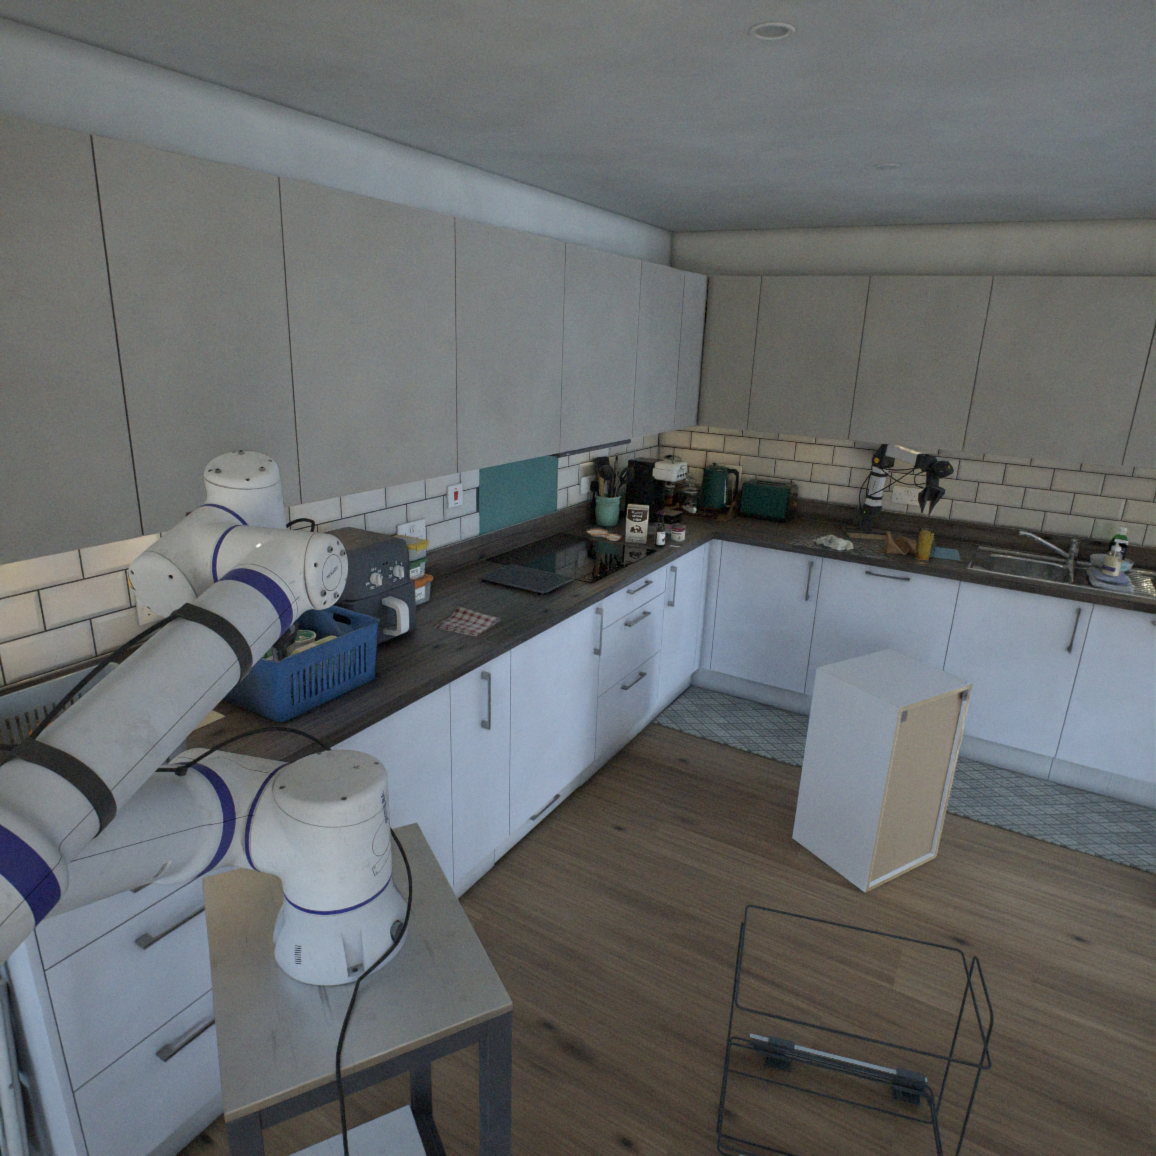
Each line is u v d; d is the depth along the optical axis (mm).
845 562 3544
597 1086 1919
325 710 1885
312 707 1882
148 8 1431
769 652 3847
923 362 3366
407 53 1633
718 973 2283
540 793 2779
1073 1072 1993
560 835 2895
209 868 1016
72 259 1338
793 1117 1856
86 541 1448
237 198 1583
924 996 2223
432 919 1205
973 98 1771
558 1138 1788
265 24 1496
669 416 3665
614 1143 1781
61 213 1309
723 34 1469
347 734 1826
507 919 2465
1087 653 3120
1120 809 3170
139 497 1522
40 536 1376
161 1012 1535
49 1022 1334
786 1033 2088
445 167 2619
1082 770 3292
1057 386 3131
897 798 2612
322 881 1044
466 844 2411
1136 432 3030
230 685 822
